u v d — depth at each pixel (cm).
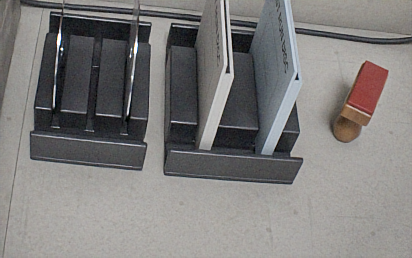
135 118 61.9
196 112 63.3
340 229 61.0
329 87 72.7
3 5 58.6
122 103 62.8
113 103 62.7
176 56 67.5
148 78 65.2
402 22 78.5
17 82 67.5
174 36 71.3
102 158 61.2
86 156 61.1
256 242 59.1
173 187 62.0
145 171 62.7
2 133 63.2
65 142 59.7
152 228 58.8
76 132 63.4
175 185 62.1
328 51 76.3
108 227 58.3
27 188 59.7
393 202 63.7
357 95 62.2
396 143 68.7
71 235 57.2
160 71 71.1
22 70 68.6
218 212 60.8
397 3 76.5
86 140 59.6
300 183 64.0
